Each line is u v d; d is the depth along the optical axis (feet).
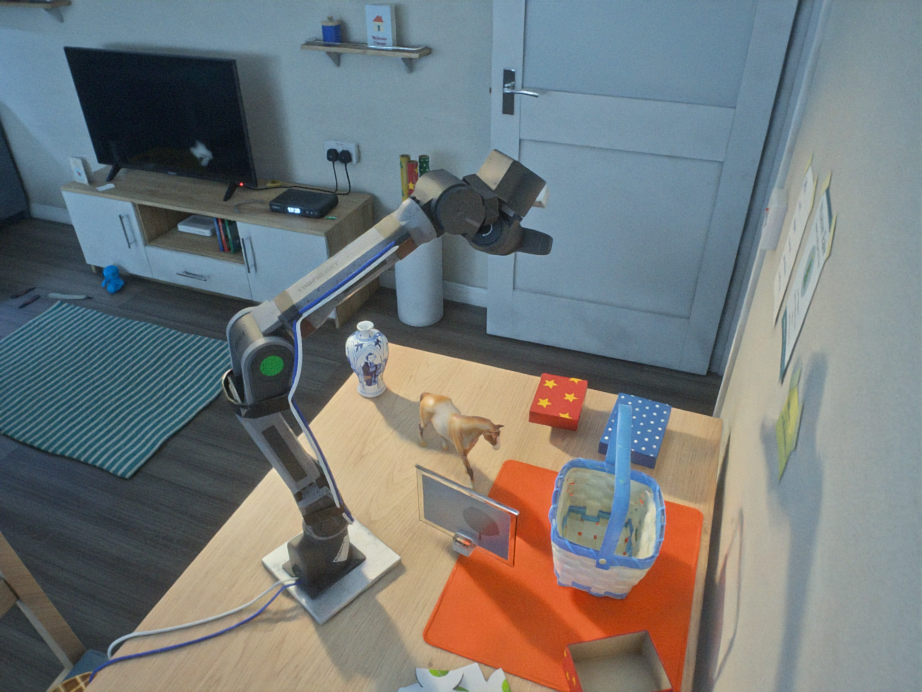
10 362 8.775
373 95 8.788
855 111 2.327
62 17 9.913
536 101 7.364
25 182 12.249
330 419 4.251
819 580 1.545
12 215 12.329
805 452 1.992
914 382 1.219
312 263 8.912
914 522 1.079
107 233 10.090
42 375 8.544
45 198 12.281
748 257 7.670
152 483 7.052
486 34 7.843
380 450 4.023
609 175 7.592
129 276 10.722
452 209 2.510
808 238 2.770
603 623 3.077
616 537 2.806
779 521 2.142
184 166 9.660
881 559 1.187
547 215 8.111
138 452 7.372
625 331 8.577
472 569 3.323
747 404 3.659
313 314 2.486
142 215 9.759
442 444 4.065
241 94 8.715
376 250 2.492
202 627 3.063
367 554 3.361
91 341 9.173
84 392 8.263
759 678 1.913
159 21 9.351
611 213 7.830
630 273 8.165
